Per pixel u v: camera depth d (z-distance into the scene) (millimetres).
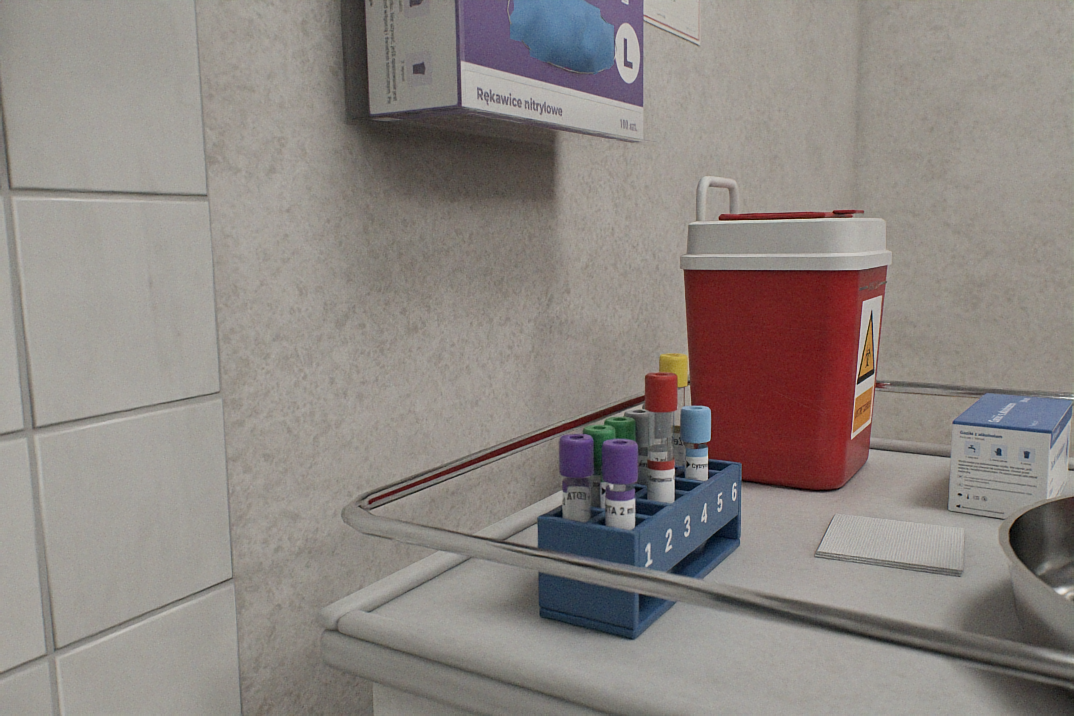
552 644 403
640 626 410
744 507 597
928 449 725
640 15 687
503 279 692
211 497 462
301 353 519
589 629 417
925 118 1573
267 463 503
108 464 412
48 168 381
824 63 1425
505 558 363
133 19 410
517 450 550
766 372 630
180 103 433
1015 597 387
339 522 555
